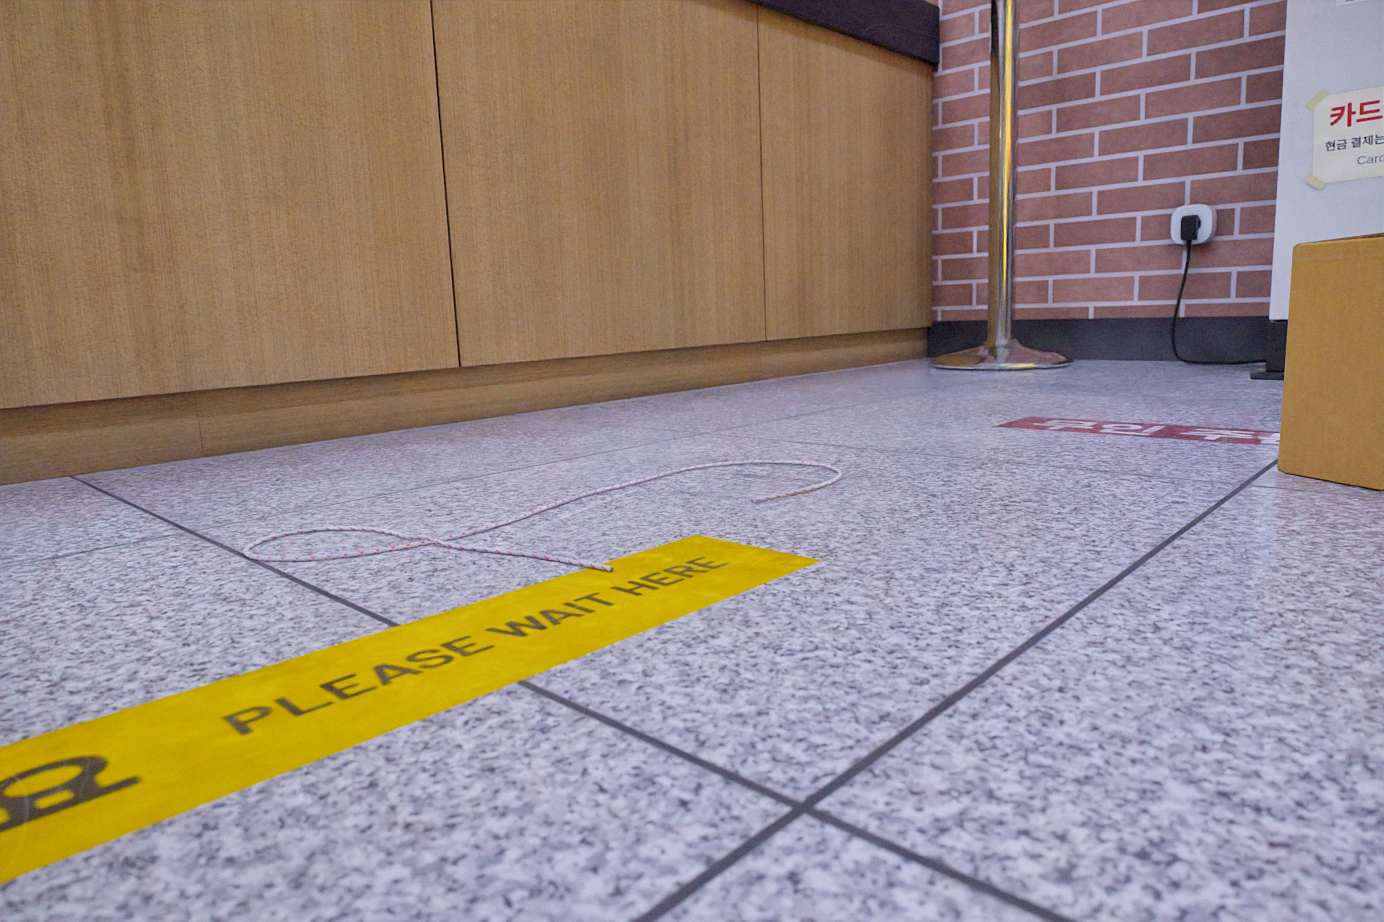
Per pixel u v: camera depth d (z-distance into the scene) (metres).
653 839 0.269
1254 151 1.807
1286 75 1.441
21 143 0.924
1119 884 0.239
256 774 0.314
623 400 1.587
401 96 1.231
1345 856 0.245
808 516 0.671
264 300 1.122
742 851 0.261
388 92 1.216
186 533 0.694
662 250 1.624
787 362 1.951
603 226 1.518
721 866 0.255
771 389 1.682
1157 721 0.329
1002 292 1.987
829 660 0.399
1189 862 0.246
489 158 1.343
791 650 0.413
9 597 0.541
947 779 0.296
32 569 0.604
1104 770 0.297
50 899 0.248
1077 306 2.106
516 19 1.354
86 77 0.960
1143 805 0.275
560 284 1.462
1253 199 1.822
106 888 0.253
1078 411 1.201
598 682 0.385
